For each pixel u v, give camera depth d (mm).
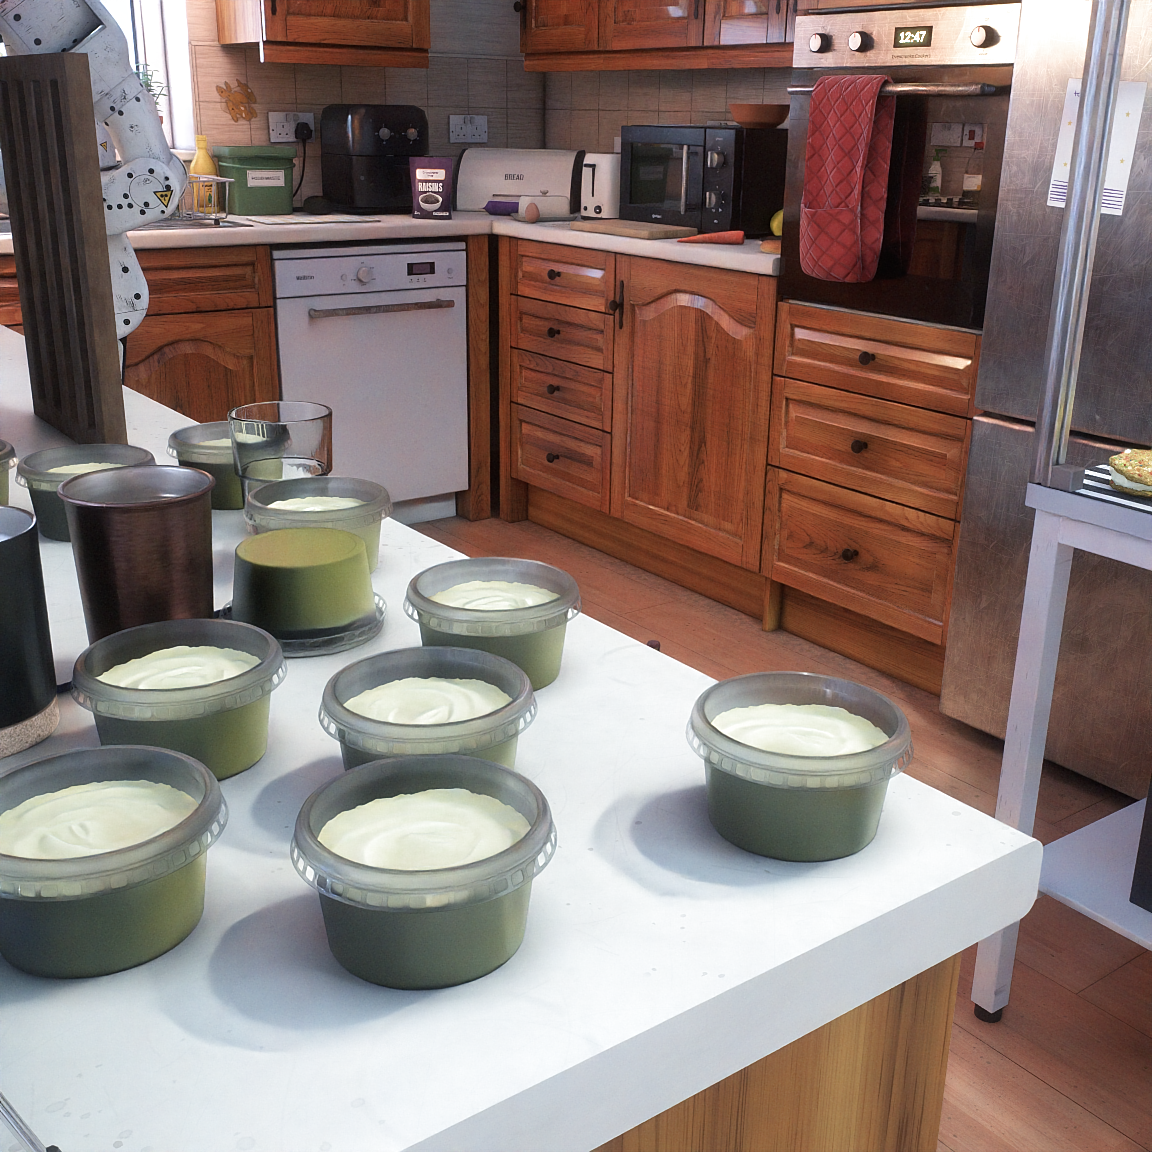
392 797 543
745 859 574
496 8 4361
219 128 3922
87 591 700
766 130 3349
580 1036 462
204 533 710
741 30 3328
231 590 880
